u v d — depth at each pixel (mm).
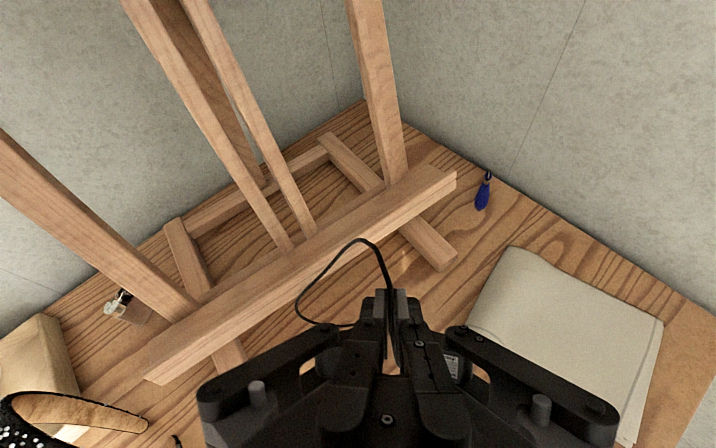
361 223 308
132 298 346
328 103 539
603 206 342
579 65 275
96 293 405
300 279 274
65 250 394
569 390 88
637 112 262
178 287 275
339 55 491
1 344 351
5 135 164
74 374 347
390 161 318
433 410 75
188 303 279
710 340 284
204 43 185
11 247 348
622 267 334
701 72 213
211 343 259
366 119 523
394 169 327
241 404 97
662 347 287
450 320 329
